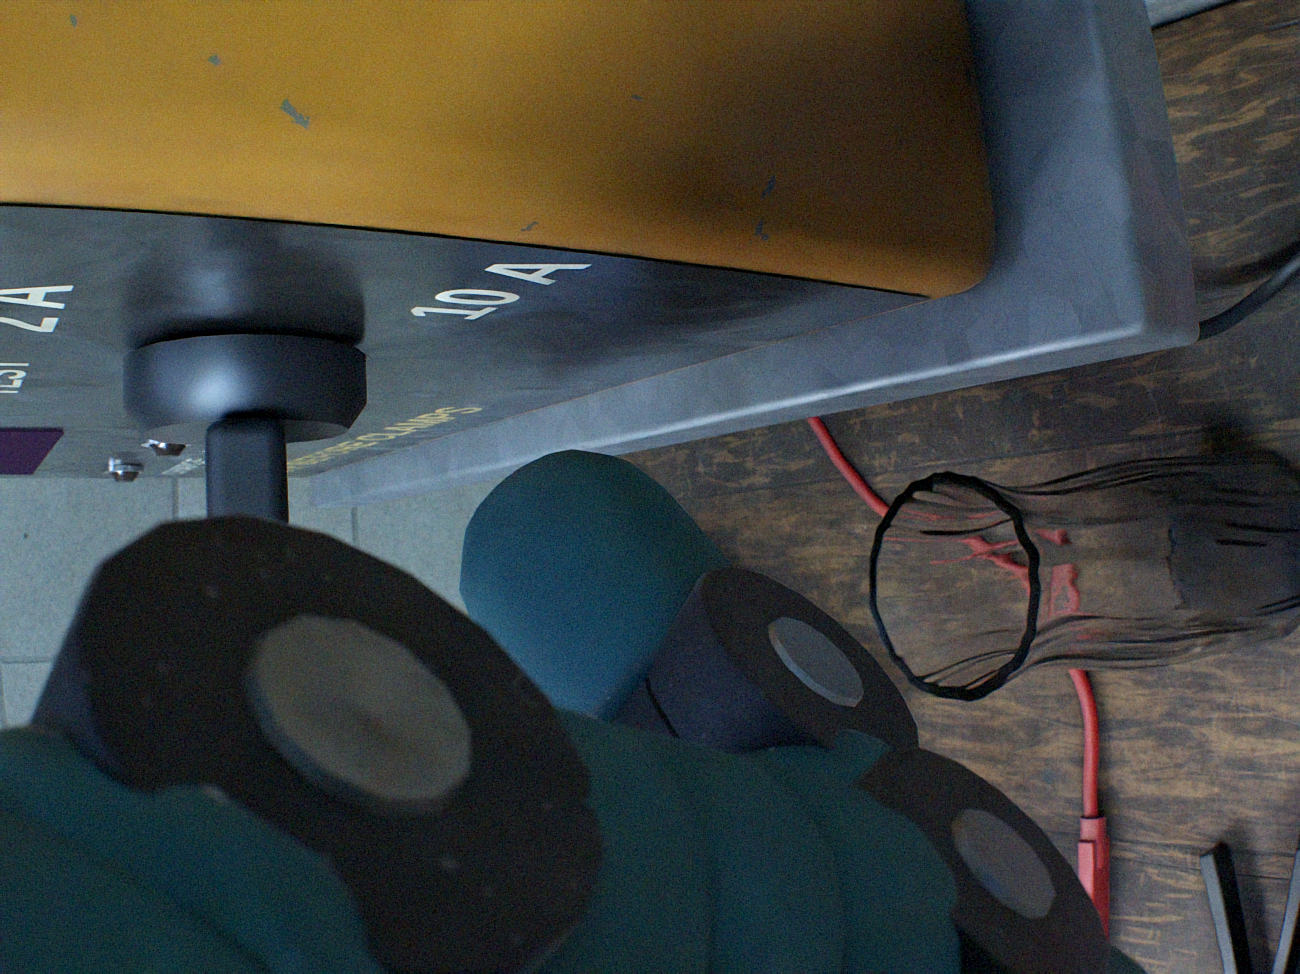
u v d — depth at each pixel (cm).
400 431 29.9
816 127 14.9
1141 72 16.4
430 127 11.7
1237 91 44.7
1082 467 52.5
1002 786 56.1
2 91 9.1
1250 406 45.1
